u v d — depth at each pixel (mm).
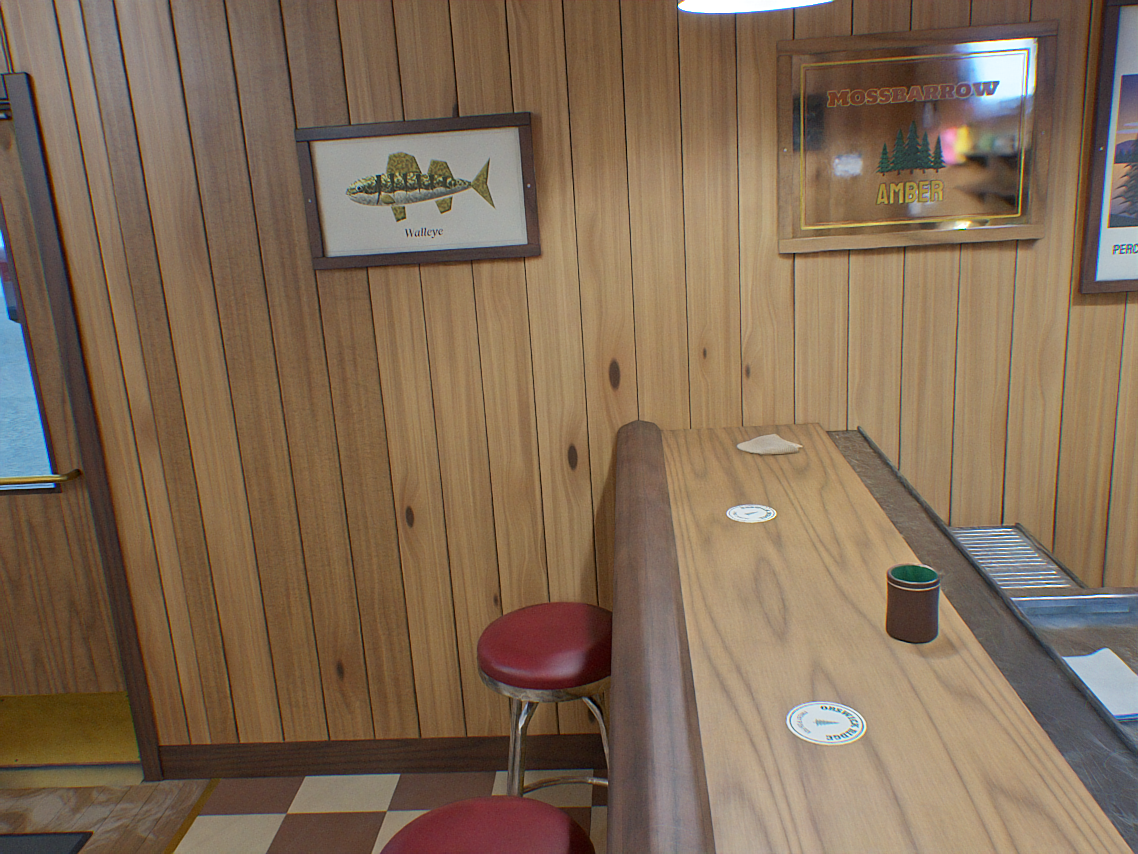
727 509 2123
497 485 2841
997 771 1197
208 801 3027
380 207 2637
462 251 2642
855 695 1379
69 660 3144
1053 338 2652
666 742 1245
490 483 2843
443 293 2703
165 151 2641
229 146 2630
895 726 1301
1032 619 2112
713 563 1850
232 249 2702
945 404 2713
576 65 2532
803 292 2654
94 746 3222
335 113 2593
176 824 2929
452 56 2543
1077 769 1233
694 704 1372
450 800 2954
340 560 2928
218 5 2539
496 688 2166
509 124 2550
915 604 1494
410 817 2889
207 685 3061
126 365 2803
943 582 1769
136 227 2699
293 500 2886
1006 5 2446
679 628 1565
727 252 2635
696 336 2699
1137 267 2579
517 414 2783
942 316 2651
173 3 2544
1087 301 2622
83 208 2693
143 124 2626
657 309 2685
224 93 2595
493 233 2639
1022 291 2624
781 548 1899
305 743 3089
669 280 2663
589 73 2536
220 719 3090
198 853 2796
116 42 2576
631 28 2503
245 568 2950
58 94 2617
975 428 2727
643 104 2549
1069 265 2600
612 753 1266
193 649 3031
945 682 1398
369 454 2836
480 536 2885
